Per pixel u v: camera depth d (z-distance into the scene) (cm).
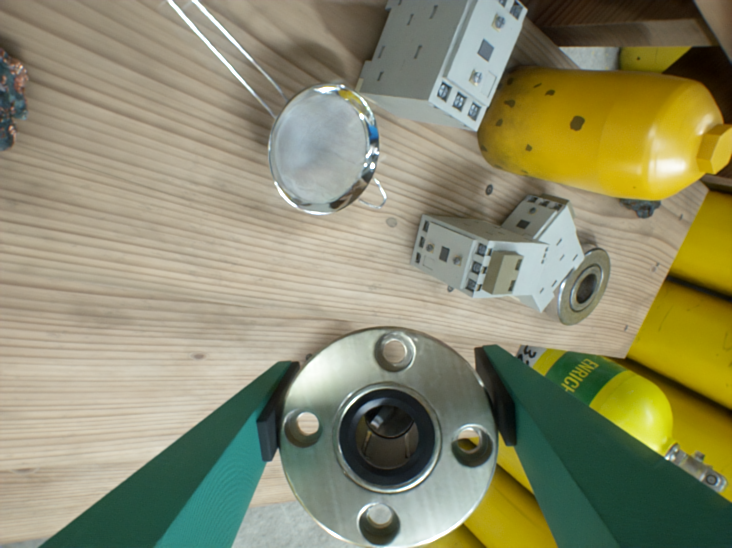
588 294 56.4
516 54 39.7
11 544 90.1
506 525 138.4
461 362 9.0
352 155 34.5
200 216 30.0
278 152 30.8
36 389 45.1
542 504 7.0
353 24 30.9
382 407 64.1
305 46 29.7
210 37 26.6
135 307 47.6
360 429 10.5
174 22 25.4
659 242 67.4
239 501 7.5
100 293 45.3
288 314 58.3
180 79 26.5
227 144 29.3
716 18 27.3
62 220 25.8
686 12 31.6
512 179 45.1
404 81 28.7
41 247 25.7
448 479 8.8
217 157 29.3
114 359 48.3
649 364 121.3
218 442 7.4
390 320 42.9
